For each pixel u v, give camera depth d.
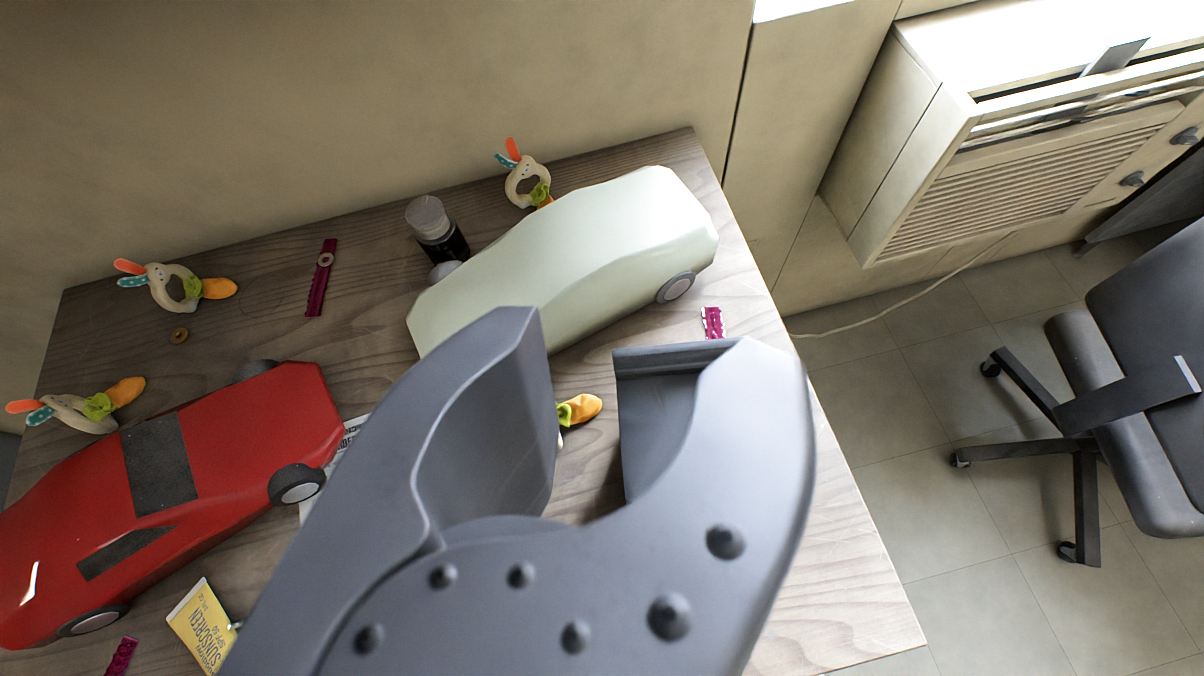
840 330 1.500
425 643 0.070
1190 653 1.139
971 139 0.743
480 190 0.786
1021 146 0.722
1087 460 1.225
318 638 0.071
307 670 0.068
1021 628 1.198
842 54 0.743
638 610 0.071
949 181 0.767
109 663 0.546
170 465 0.540
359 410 0.647
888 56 0.746
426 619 0.072
